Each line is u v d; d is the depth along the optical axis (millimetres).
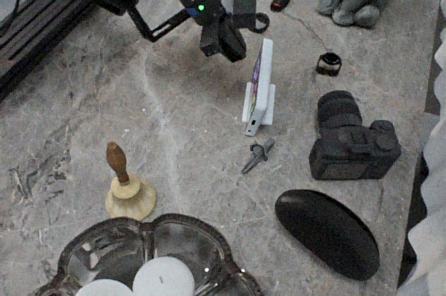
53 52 792
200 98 729
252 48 813
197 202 605
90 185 618
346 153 571
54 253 553
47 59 780
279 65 785
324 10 862
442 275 426
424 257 535
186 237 546
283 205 521
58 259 510
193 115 705
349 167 592
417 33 856
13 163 638
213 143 670
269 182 629
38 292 484
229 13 575
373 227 588
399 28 864
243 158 654
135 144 665
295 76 769
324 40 833
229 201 607
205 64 782
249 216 594
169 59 788
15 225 576
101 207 596
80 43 810
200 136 678
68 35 824
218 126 692
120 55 791
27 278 532
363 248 467
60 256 511
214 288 526
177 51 802
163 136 677
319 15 883
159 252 552
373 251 474
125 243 548
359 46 825
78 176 627
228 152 660
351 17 840
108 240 538
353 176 617
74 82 745
